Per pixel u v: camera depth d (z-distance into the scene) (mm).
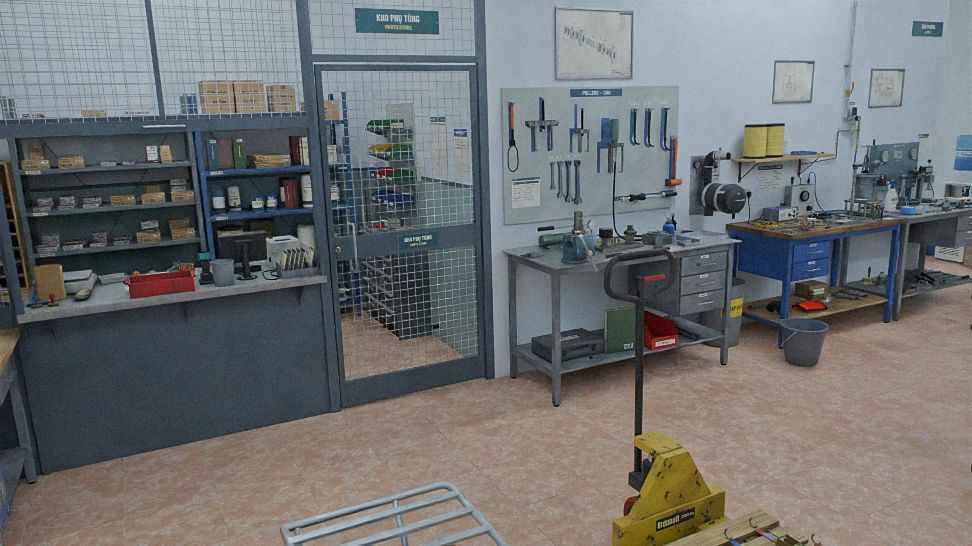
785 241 4977
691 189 5194
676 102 4956
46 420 3565
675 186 5098
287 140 6137
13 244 5140
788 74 5421
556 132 4557
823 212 5822
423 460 3641
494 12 4227
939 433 3777
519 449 3730
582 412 4162
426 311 5624
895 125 6124
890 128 6101
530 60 4397
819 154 5462
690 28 4915
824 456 3567
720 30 5040
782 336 4858
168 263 5889
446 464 3593
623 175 4867
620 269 5041
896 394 4291
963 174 7501
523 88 4388
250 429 4053
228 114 3664
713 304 4687
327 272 4064
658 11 4765
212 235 5571
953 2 7711
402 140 5692
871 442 3699
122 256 5722
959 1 7655
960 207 5825
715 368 4796
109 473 3598
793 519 3036
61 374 3556
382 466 3591
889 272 5576
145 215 5741
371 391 4341
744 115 5300
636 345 2859
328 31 6119
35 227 5399
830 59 5604
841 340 5285
